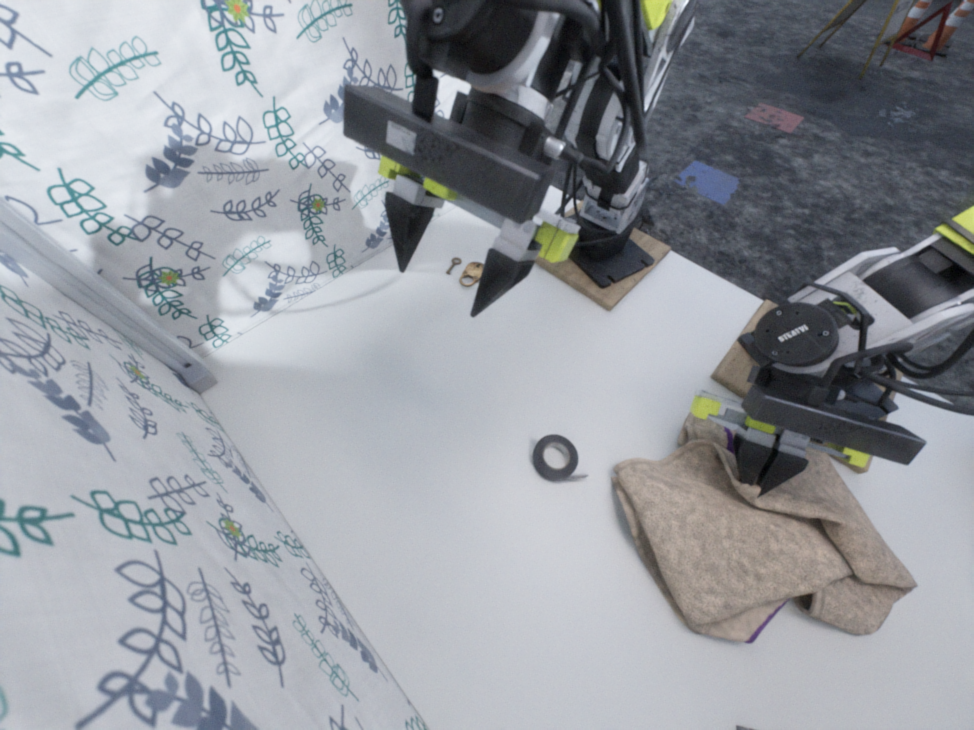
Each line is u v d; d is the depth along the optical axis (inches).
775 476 14.85
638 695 13.63
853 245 75.80
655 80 12.85
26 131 11.65
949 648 14.63
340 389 20.23
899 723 13.39
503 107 8.66
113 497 7.89
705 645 14.49
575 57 8.65
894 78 123.85
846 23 154.06
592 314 23.61
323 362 21.15
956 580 15.94
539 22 7.08
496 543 16.27
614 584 15.54
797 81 120.49
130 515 7.93
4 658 4.25
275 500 17.02
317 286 24.07
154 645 6.07
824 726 13.30
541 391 20.48
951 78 124.96
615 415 19.79
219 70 14.11
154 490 9.42
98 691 4.84
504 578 15.56
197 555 8.93
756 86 117.35
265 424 19.02
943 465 18.73
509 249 9.77
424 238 27.20
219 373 20.59
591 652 14.28
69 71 11.55
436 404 19.88
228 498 13.01
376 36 17.43
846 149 97.23
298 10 14.73
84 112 12.29
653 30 11.29
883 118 107.44
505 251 9.84
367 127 7.84
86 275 14.07
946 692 13.90
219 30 13.44
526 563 15.88
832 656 14.40
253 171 17.12
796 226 78.91
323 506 16.93
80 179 13.18
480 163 7.18
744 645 14.52
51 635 4.85
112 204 14.22
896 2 109.40
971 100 115.93
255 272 20.28
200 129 14.77
